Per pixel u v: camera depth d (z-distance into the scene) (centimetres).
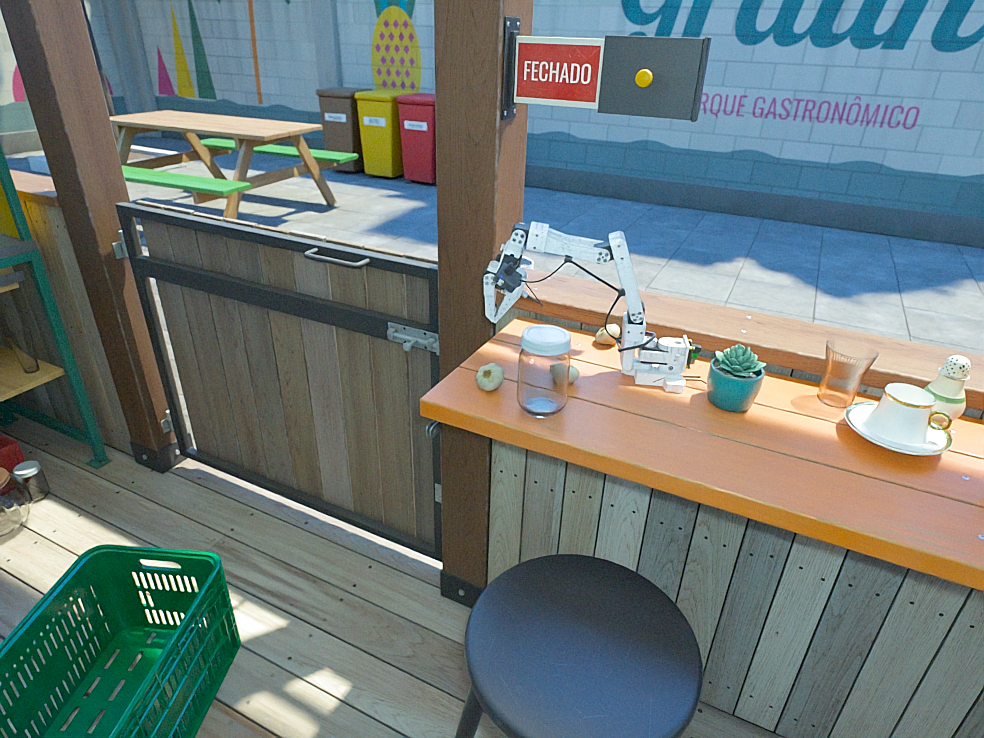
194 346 204.2
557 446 92.0
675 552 140.5
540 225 99.0
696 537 136.4
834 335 114.7
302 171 535.4
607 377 108.7
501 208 125.8
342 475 196.6
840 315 380.9
